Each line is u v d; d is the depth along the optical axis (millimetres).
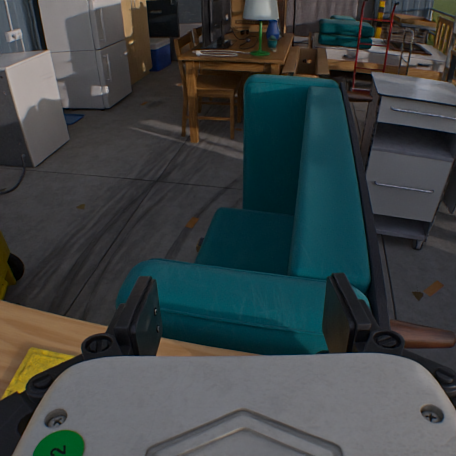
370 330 128
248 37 3365
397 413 71
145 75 5032
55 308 1683
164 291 587
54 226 2209
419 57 4227
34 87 2656
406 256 1963
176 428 69
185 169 2765
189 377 84
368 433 66
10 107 2520
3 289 1490
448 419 68
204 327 565
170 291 587
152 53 5060
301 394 77
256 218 1923
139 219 2260
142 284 150
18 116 2551
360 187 868
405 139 1784
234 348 570
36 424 71
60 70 3647
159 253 2007
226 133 3302
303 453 63
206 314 564
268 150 1768
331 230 725
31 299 1724
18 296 1737
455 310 1639
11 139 2701
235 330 556
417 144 1739
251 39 3269
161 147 3083
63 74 3670
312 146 1036
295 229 748
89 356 111
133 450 64
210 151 3007
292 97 1589
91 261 1954
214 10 2644
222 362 88
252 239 1781
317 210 781
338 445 64
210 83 3062
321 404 74
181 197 2455
